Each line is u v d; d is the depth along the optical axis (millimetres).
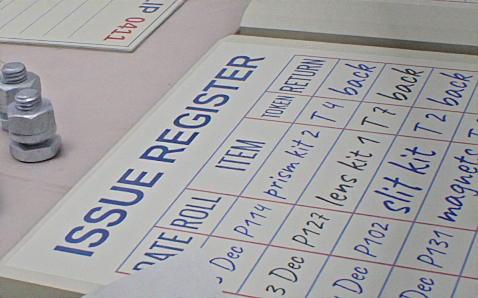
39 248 340
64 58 509
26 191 401
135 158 385
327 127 389
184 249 330
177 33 520
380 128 384
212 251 328
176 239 336
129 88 471
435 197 339
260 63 445
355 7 480
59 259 334
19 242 346
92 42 518
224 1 551
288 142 383
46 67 502
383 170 358
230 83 431
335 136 382
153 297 310
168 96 428
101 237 342
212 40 507
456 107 391
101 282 320
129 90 469
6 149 433
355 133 383
